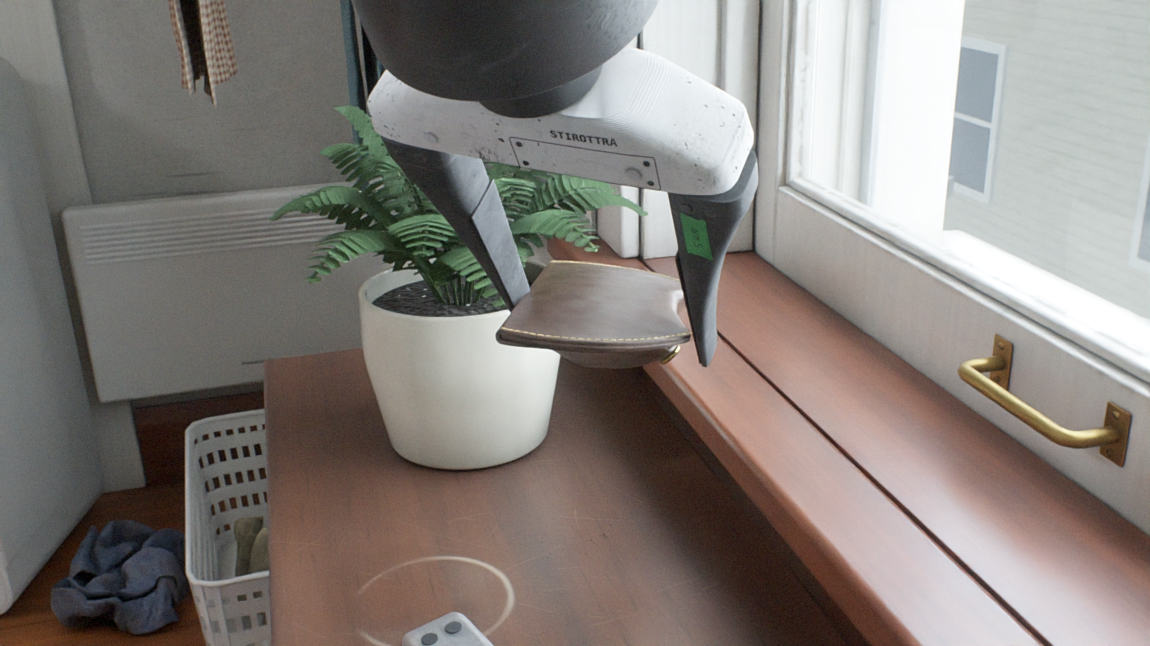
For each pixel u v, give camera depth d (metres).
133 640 1.808
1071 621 0.513
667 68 0.389
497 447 0.812
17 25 1.920
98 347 2.084
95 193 2.068
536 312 0.498
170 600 1.841
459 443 0.803
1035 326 0.657
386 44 0.340
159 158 2.076
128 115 2.036
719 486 0.789
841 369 0.780
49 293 1.984
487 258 0.501
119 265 2.042
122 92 2.020
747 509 0.790
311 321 2.175
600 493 0.785
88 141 2.034
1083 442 0.585
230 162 2.113
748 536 0.728
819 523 0.596
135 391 2.131
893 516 0.601
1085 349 0.624
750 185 0.403
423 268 0.772
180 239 2.054
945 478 0.637
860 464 0.655
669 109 0.382
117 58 1.998
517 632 0.642
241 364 2.168
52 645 1.802
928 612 0.522
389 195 0.765
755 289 0.936
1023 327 0.661
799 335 0.840
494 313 0.768
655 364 0.818
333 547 0.730
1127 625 0.509
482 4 0.310
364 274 2.170
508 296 0.528
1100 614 0.517
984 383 0.648
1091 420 0.612
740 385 0.760
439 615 0.659
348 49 1.656
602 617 0.653
